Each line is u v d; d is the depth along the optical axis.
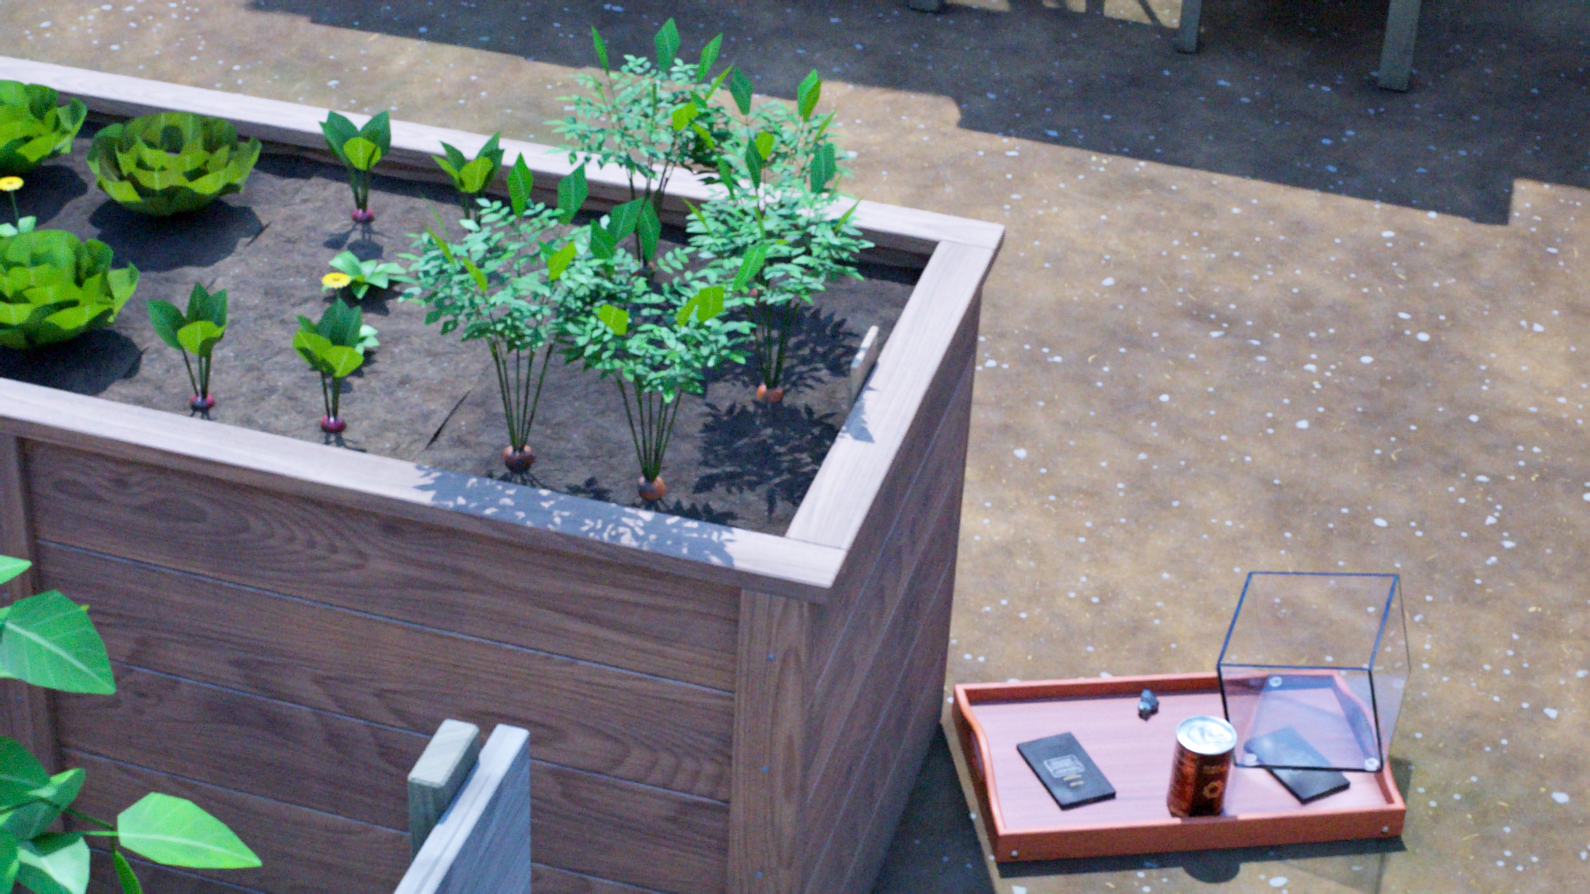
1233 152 5.285
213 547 2.936
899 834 3.563
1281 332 4.710
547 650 2.882
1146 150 5.269
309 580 2.922
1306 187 5.178
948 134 5.278
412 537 2.855
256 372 3.091
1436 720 3.820
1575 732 3.810
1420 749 3.763
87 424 2.891
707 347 2.787
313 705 3.009
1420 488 4.320
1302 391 4.550
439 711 2.964
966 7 5.792
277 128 3.503
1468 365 4.653
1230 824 3.547
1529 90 5.619
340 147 3.371
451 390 3.085
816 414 3.088
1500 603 4.066
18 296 3.030
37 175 3.469
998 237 3.345
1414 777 3.711
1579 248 5.039
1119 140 5.299
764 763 2.855
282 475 2.835
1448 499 4.298
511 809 1.661
